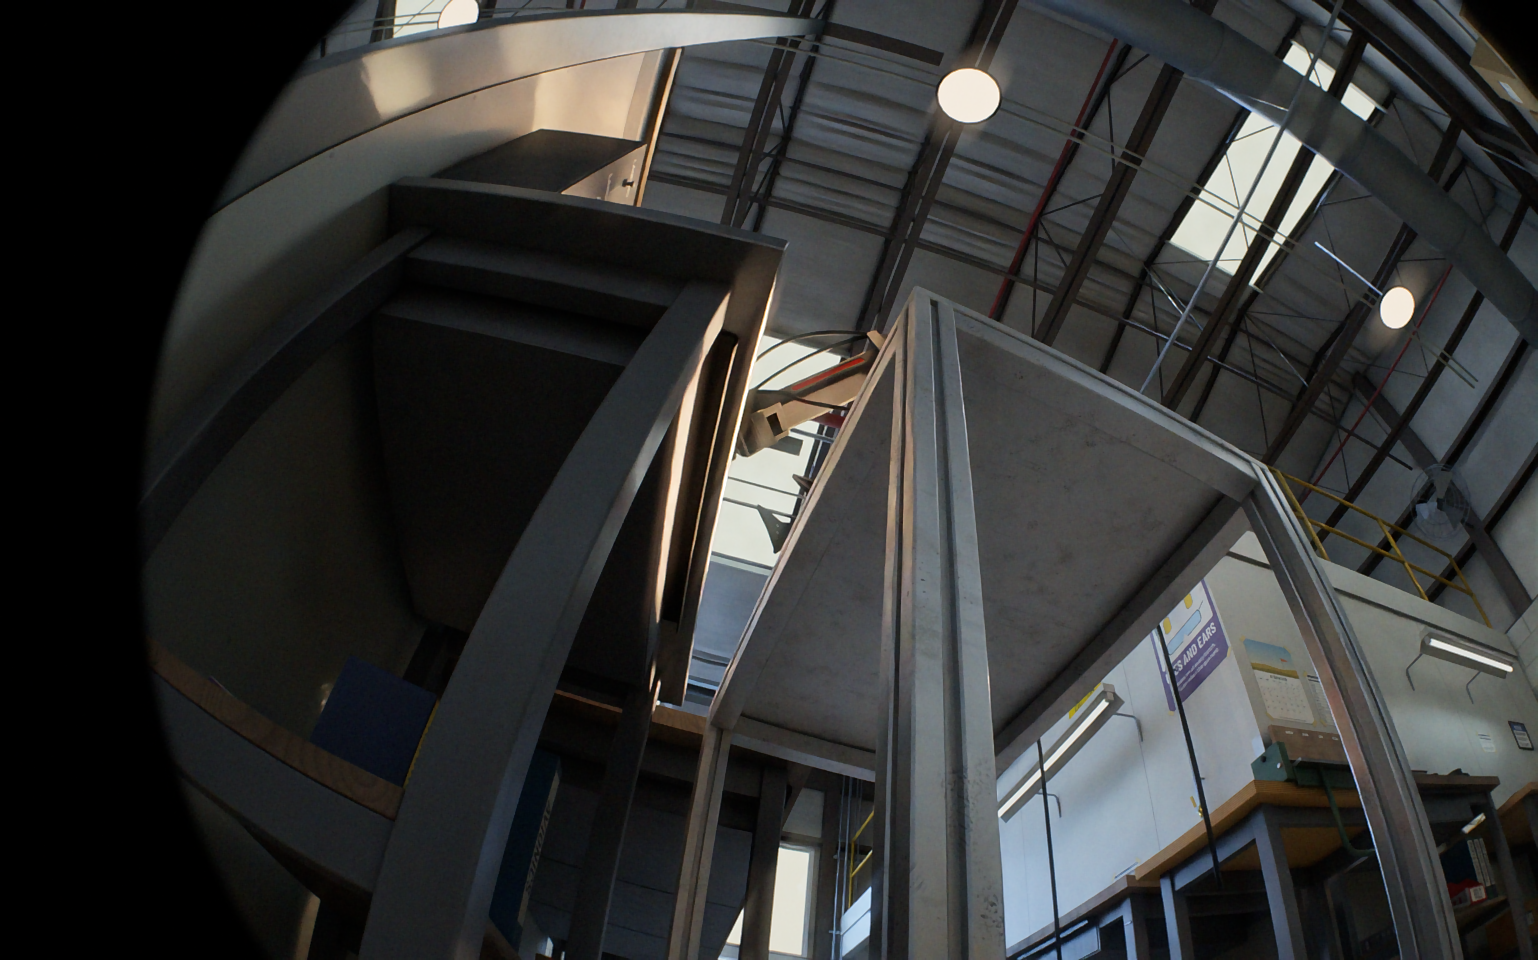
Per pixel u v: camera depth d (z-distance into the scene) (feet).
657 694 3.515
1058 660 3.270
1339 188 16.604
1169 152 16.959
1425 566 17.848
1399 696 9.494
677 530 2.891
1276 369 21.966
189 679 0.660
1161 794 9.314
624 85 3.729
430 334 1.832
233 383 1.100
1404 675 10.028
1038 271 20.231
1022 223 19.509
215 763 0.610
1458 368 17.308
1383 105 13.822
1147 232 19.344
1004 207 19.184
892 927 0.807
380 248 1.749
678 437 2.234
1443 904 1.170
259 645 1.661
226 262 1.045
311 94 1.074
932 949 0.728
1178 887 5.198
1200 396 22.609
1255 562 10.686
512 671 0.995
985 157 17.914
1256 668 8.664
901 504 1.443
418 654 2.991
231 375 1.112
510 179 2.179
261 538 1.622
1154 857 5.412
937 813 0.875
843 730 3.664
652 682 3.466
